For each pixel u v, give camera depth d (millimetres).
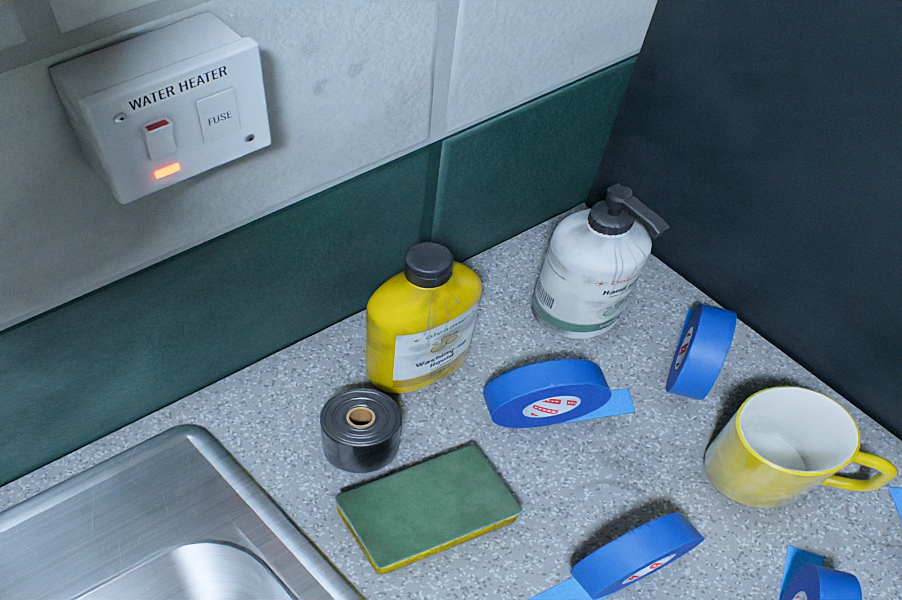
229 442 831
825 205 759
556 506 809
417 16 621
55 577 759
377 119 687
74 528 782
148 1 493
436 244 730
